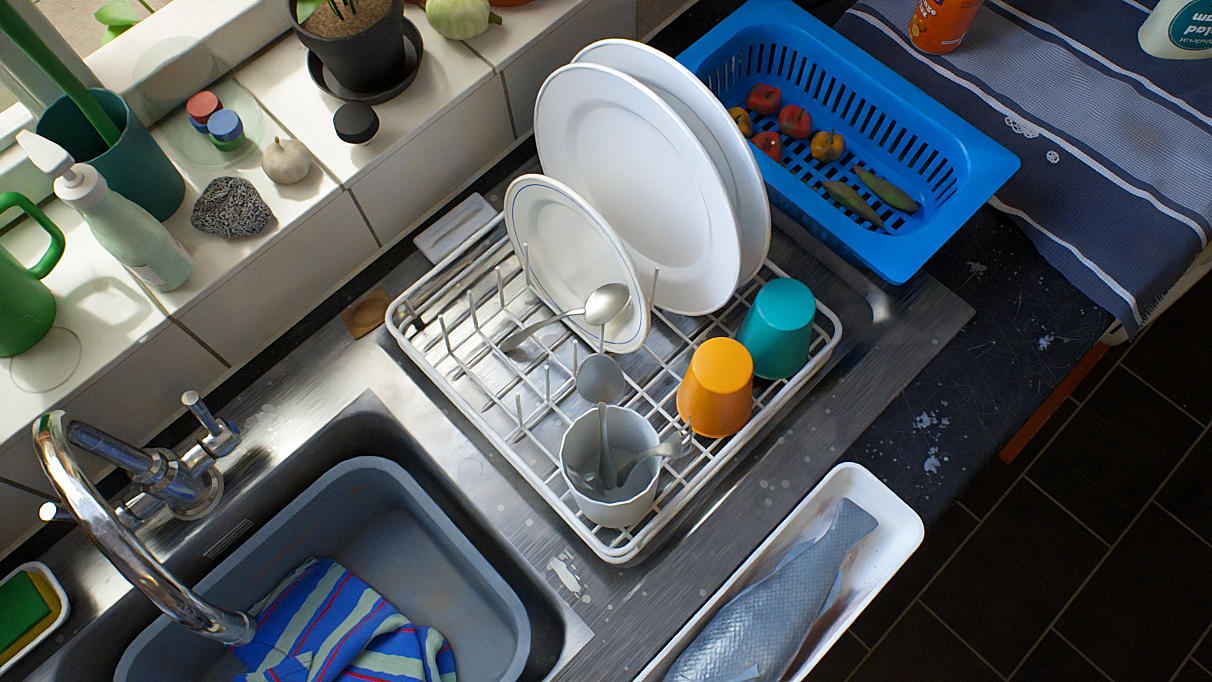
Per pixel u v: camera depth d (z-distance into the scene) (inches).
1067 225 37.51
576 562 32.55
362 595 37.92
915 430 34.19
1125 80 40.26
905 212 38.22
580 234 32.66
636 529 33.36
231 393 36.02
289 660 36.45
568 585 32.20
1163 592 64.98
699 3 43.59
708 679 29.26
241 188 31.64
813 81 39.42
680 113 31.16
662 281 35.16
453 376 36.25
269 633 37.64
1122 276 36.28
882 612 65.21
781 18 38.44
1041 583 65.59
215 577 34.33
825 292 37.13
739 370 30.76
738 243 29.57
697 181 29.69
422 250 37.26
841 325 33.76
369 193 35.22
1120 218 37.61
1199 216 37.35
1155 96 39.97
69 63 30.32
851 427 34.24
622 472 32.25
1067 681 62.78
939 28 39.58
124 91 32.61
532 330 34.72
